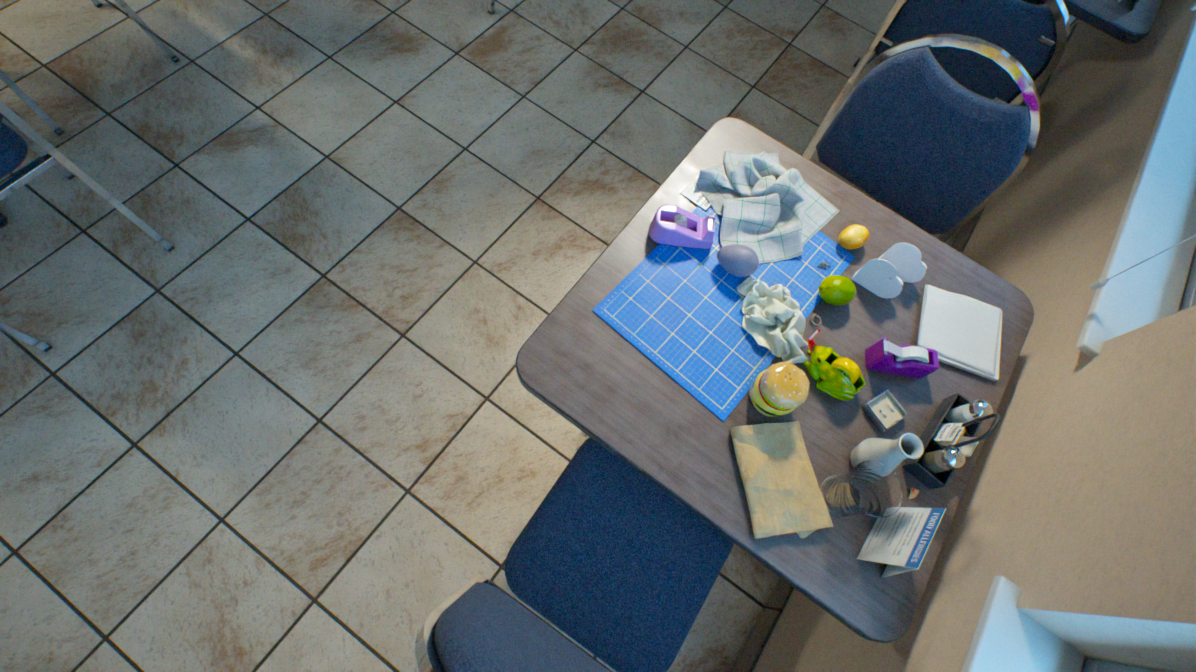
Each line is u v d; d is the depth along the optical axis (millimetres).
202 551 1440
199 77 2015
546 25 2311
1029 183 1781
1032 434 974
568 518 1126
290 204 1857
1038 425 975
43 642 1330
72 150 1844
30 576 1378
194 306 1687
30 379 1554
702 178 1117
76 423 1524
